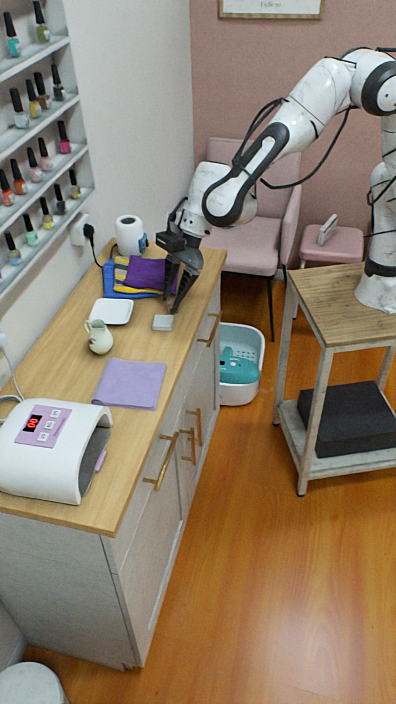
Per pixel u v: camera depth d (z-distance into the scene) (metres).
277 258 2.422
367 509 1.954
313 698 1.524
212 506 1.978
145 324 1.428
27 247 1.274
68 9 1.345
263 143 1.158
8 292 1.261
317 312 1.573
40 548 1.136
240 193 1.183
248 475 2.075
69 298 1.526
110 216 1.782
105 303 1.485
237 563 1.815
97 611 1.304
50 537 1.086
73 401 1.225
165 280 1.442
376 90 1.102
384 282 1.526
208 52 2.375
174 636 1.651
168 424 1.363
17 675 1.344
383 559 1.814
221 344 2.602
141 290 1.503
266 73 2.371
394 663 1.584
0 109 1.126
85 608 1.311
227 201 1.188
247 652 1.613
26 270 1.215
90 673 1.584
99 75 1.557
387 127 1.252
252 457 2.138
